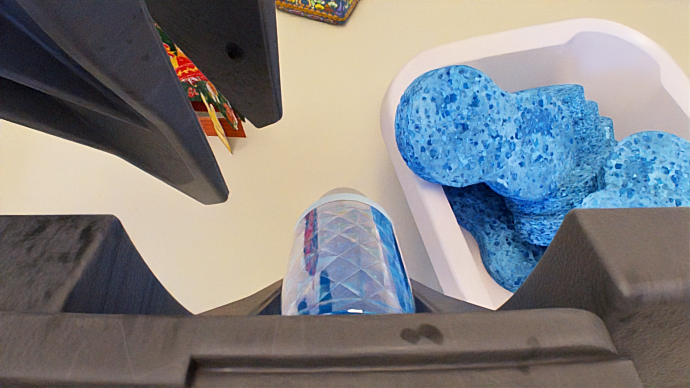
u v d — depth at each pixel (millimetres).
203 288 440
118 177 497
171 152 107
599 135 426
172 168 115
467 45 407
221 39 120
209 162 110
